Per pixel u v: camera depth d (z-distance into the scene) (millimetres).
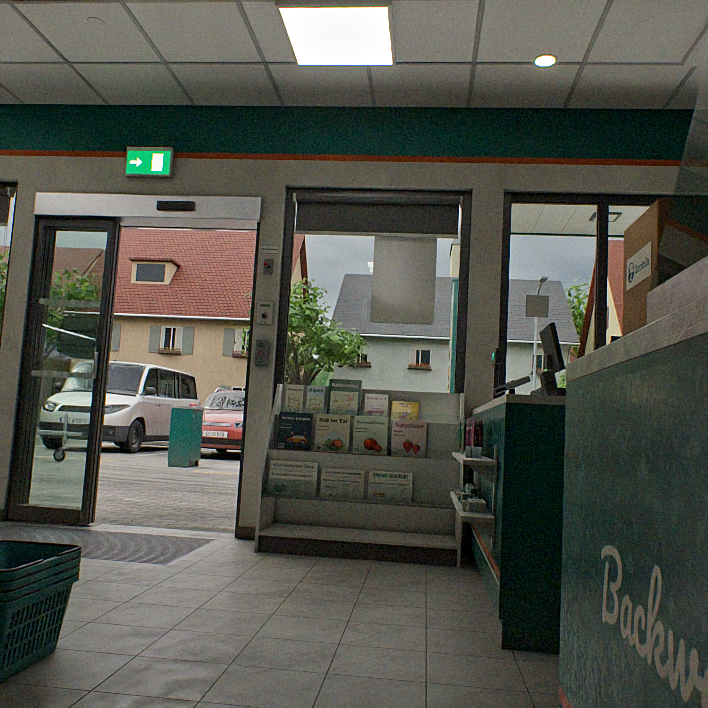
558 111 4590
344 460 4144
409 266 4665
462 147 4627
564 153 4556
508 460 2535
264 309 4618
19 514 4685
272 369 4591
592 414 1207
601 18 3590
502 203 4561
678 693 757
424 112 4679
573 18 3607
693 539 735
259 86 4522
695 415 744
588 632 1166
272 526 4305
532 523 2503
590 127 4558
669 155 4488
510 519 2512
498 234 4541
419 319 4620
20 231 4873
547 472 2517
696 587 721
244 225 4828
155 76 4466
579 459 1293
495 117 4628
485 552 3078
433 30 3786
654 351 897
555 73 4158
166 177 4797
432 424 4274
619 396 1042
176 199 4754
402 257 4676
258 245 4713
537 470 2521
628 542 964
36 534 4240
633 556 939
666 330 849
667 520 815
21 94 4828
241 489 4546
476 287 4518
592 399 1212
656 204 1001
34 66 4425
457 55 4022
